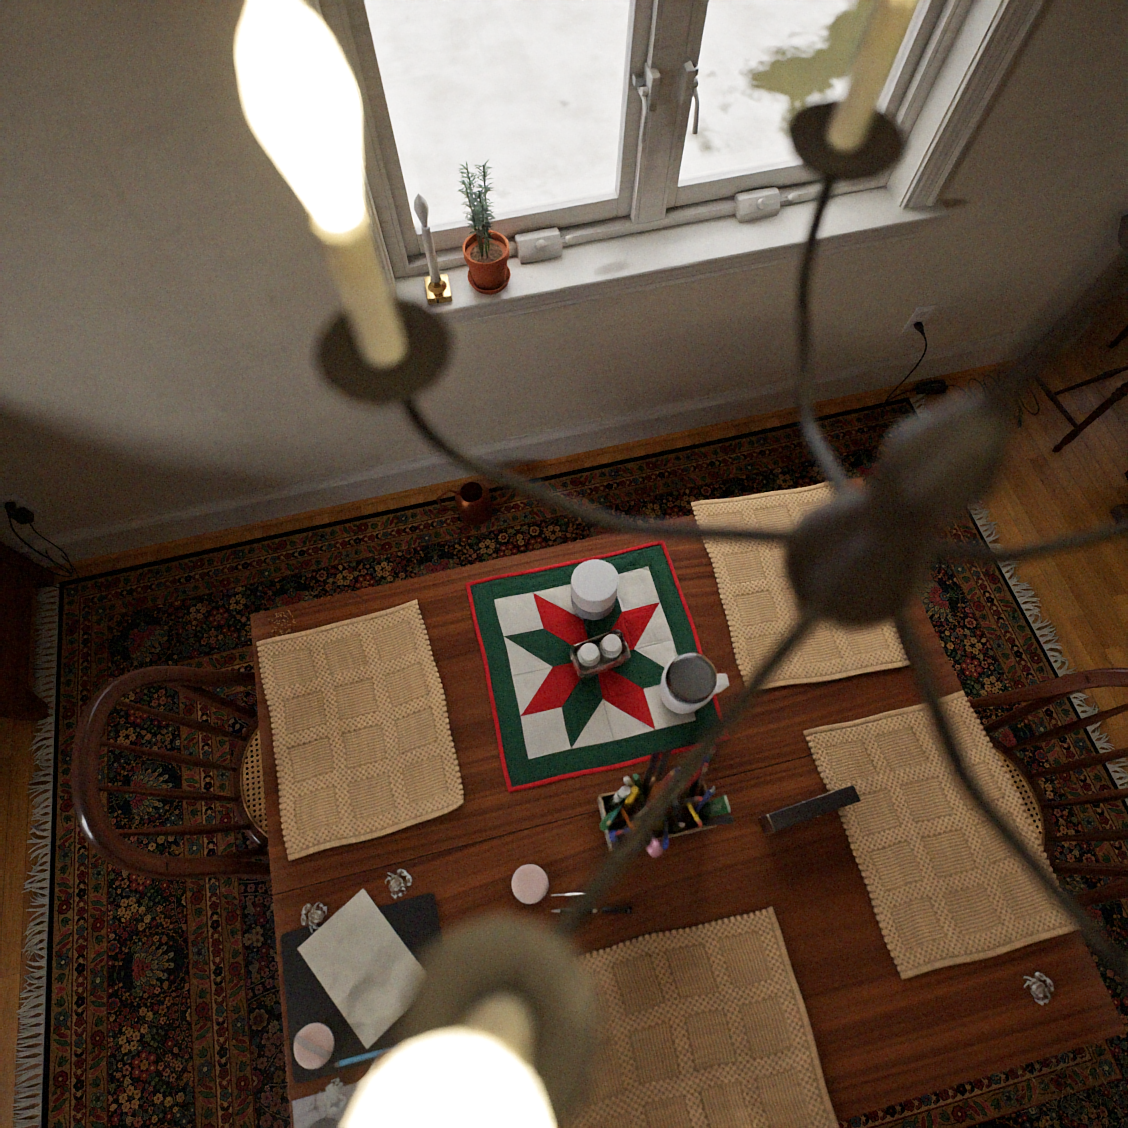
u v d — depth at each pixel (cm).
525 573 162.0
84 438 194.9
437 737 147.3
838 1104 122.7
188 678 153.7
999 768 144.0
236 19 117.3
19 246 142.7
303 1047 124.8
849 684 151.6
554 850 139.1
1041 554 42.8
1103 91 172.7
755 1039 126.2
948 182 187.1
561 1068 24.9
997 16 148.4
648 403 244.7
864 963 131.1
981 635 232.1
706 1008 128.1
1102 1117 181.3
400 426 223.4
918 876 136.4
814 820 140.9
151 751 145.8
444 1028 25.4
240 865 147.9
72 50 115.8
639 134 164.8
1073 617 234.9
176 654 231.8
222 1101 184.2
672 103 157.3
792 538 36.7
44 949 198.3
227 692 226.7
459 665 154.0
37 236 141.8
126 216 142.5
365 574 242.4
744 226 188.1
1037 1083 184.3
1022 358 22.6
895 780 143.2
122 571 243.7
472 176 156.7
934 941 132.1
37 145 127.1
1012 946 131.4
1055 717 221.4
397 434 226.7
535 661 154.0
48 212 138.1
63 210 138.4
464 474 253.8
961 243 209.8
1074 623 234.1
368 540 247.5
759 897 135.6
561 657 154.2
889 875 136.6
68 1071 187.1
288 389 196.9
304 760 146.0
